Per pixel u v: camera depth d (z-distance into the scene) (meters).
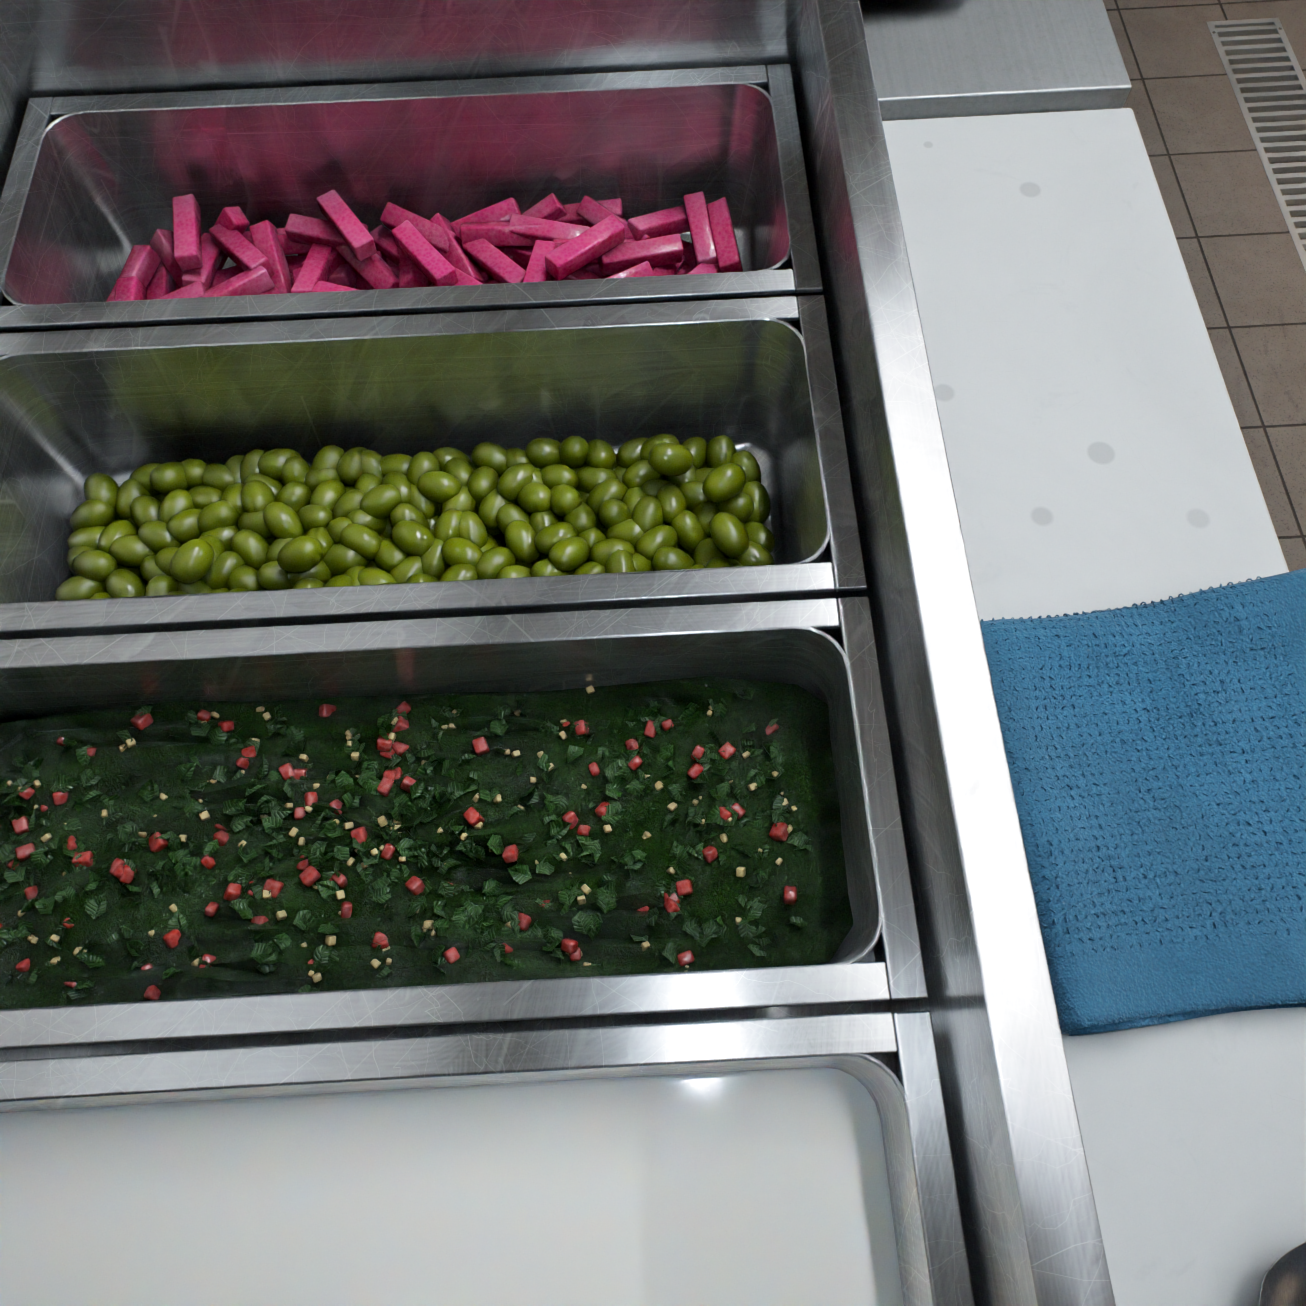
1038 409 0.553
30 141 0.575
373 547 0.539
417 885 0.442
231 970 0.437
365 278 0.615
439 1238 0.388
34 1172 0.400
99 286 0.620
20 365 0.519
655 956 0.435
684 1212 0.390
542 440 0.566
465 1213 0.392
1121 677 0.476
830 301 0.527
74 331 0.519
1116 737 0.465
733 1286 0.380
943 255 0.599
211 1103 0.409
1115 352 0.568
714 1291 0.380
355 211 0.650
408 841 0.455
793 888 0.437
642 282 0.526
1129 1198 0.399
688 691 0.479
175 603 0.454
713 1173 0.396
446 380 0.544
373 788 0.462
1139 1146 0.406
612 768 0.462
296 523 0.546
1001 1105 0.315
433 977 0.430
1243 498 0.528
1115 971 0.418
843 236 0.486
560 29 0.570
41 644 0.447
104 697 0.472
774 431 0.578
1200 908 0.434
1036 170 0.625
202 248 0.626
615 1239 0.387
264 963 0.432
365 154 0.615
